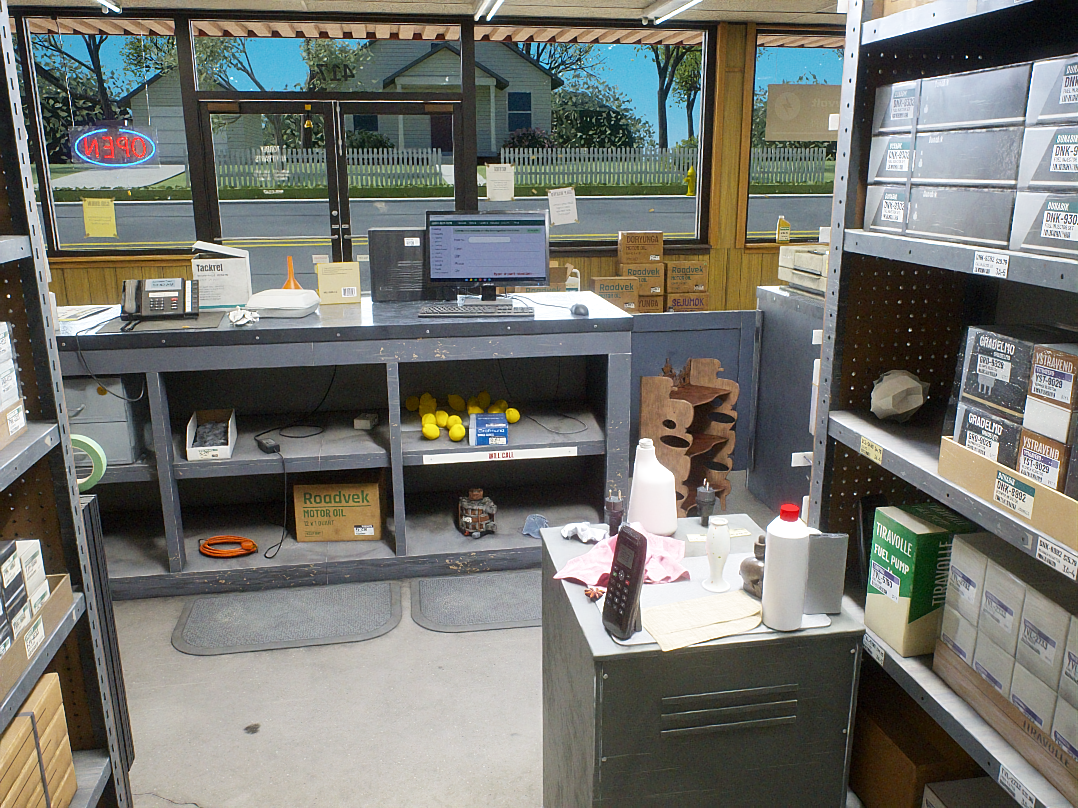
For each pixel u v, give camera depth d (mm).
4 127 1422
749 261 7392
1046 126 1037
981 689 1228
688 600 1508
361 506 3517
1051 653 1091
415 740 2464
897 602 1383
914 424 1496
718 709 1419
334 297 3652
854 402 1591
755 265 7410
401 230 3618
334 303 3658
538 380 4045
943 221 1238
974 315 1583
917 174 1294
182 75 6358
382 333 3172
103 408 3143
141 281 3336
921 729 1495
